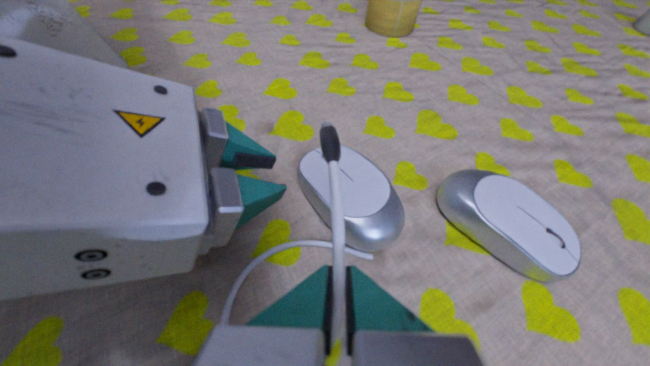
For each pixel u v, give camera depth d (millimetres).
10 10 194
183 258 103
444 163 231
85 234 72
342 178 180
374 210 167
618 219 204
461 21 417
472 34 390
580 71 339
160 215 82
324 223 190
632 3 505
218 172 116
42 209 67
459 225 185
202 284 161
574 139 258
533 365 144
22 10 200
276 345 52
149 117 109
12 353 137
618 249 189
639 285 173
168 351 140
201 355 50
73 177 76
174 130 112
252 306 155
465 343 52
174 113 120
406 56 342
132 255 88
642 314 163
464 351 50
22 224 63
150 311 151
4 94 83
